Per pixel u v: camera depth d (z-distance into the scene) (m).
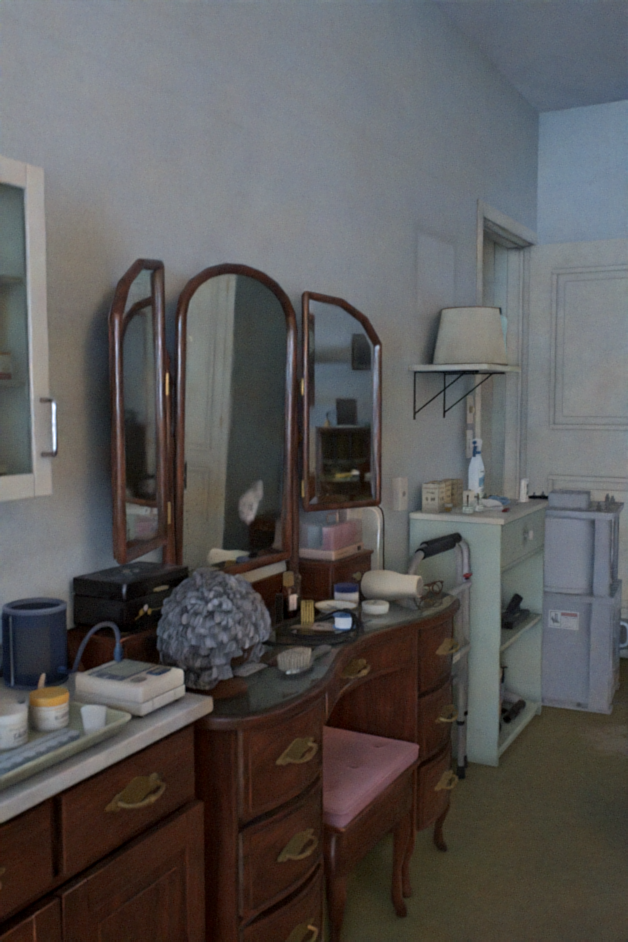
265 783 1.684
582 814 2.902
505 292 4.916
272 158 2.444
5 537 1.673
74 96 1.785
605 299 4.522
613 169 4.609
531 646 3.800
